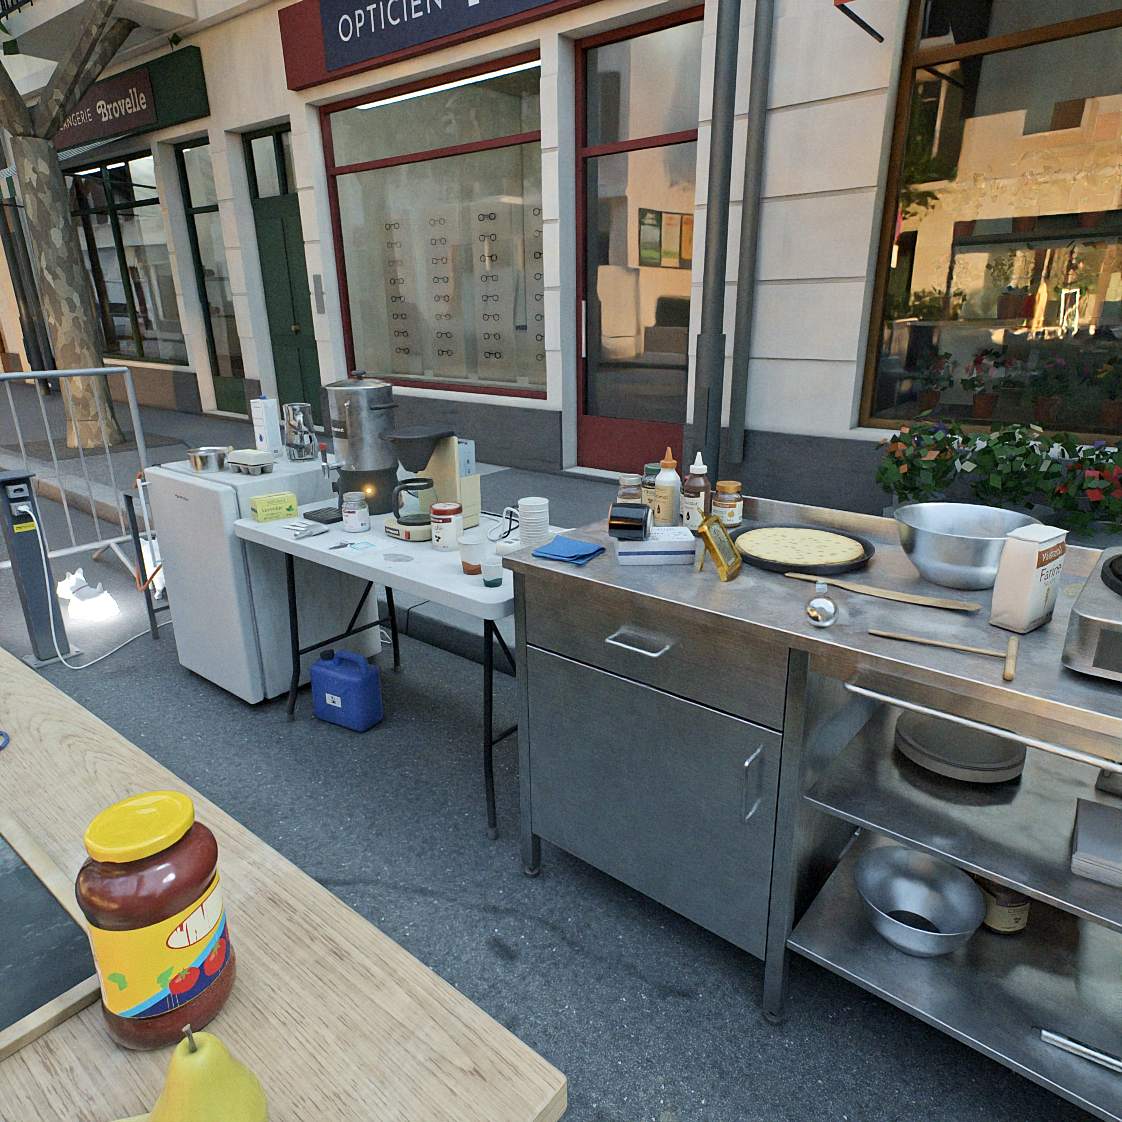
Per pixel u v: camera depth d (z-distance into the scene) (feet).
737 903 5.200
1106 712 3.505
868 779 4.935
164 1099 1.468
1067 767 5.062
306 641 9.630
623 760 5.544
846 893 5.430
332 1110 1.697
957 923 5.030
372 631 10.414
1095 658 3.711
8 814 2.633
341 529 8.087
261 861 2.434
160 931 1.745
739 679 4.740
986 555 4.687
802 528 6.125
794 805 4.717
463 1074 1.765
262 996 1.970
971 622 4.462
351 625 9.229
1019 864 4.212
